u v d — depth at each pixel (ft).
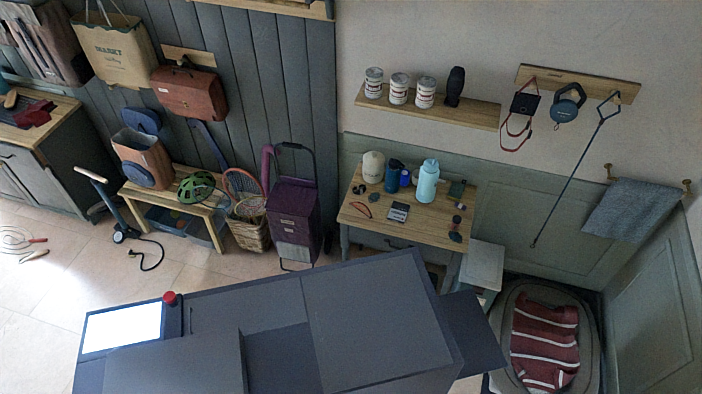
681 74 5.091
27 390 7.619
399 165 6.825
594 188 6.628
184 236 9.703
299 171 8.379
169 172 8.690
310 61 6.449
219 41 6.664
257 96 7.272
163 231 9.879
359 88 6.622
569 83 5.512
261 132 7.888
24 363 7.927
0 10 6.568
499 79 5.840
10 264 9.294
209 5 6.243
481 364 5.473
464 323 5.826
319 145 7.696
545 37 5.256
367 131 7.209
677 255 6.163
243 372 4.161
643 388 6.190
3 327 8.372
